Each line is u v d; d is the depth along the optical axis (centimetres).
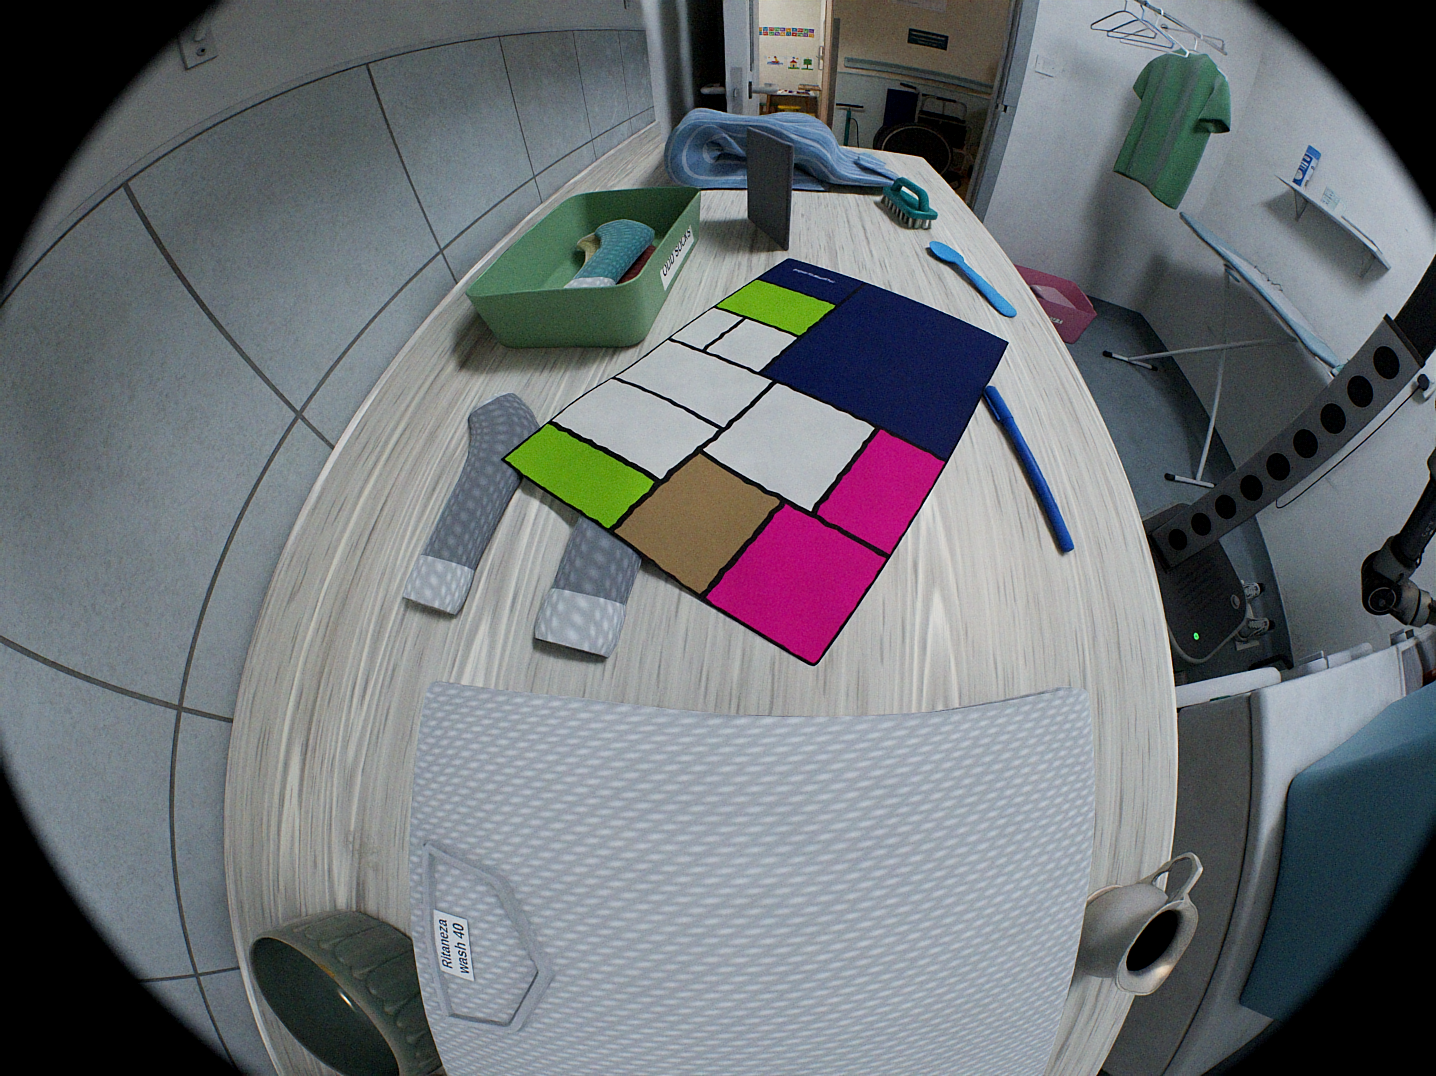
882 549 25.8
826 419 30.6
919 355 34.0
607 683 22.5
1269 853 14.0
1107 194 124.0
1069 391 32.6
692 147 48.6
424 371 30.6
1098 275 166.5
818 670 22.6
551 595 23.6
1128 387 159.6
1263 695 22.6
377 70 12.7
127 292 5.9
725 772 14.1
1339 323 53.2
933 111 243.4
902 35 179.8
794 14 271.4
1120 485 27.8
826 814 13.2
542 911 11.2
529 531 26.9
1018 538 26.0
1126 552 25.1
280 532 19.6
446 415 32.3
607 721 15.1
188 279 9.3
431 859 11.7
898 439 29.7
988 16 139.0
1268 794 17.4
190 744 10.9
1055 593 24.1
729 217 48.1
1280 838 14.3
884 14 163.7
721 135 46.7
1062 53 69.7
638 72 52.0
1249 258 88.9
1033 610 23.6
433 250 28.2
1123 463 137.9
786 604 24.4
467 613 24.3
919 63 202.2
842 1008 9.0
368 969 8.9
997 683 21.7
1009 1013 7.7
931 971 9.5
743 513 27.1
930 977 9.4
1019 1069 5.4
